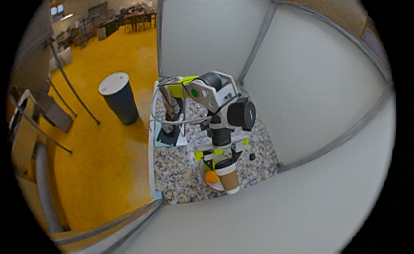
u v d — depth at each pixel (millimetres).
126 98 1092
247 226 123
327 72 310
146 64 2415
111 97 923
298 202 118
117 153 1179
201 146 295
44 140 597
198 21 636
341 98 248
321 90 372
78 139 1060
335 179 85
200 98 234
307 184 171
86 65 2140
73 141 1002
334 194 54
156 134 661
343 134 223
